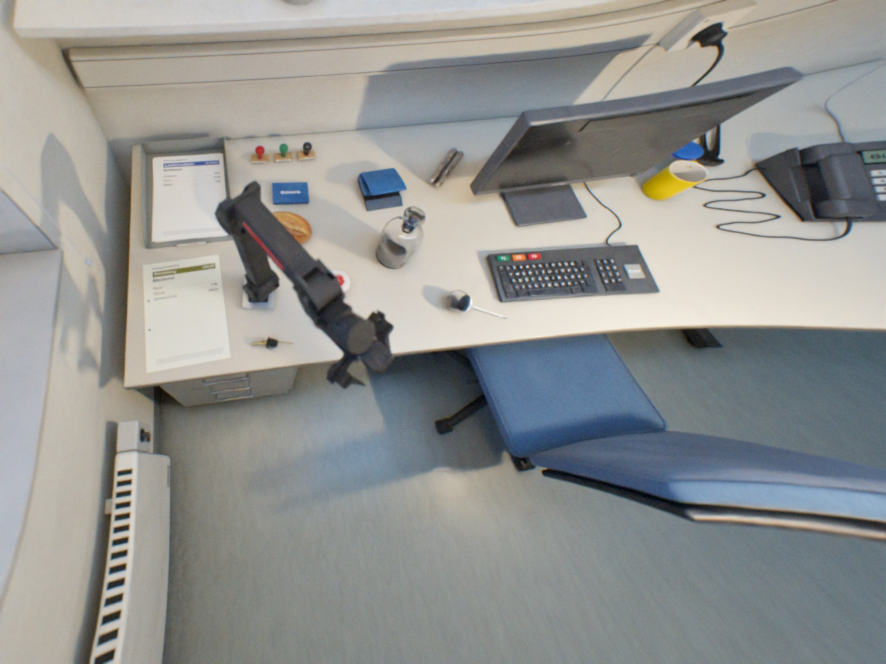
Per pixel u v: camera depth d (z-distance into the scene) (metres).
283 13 0.906
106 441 1.176
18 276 0.949
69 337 0.997
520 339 1.228
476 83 1.421
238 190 1.400
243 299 1.227
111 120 1.357
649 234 1.394
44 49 1.024
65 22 0.862
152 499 1.244
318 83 1.329
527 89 1.478
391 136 1.526
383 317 0.910
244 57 1.173
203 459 1.722
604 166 1.291
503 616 1.582
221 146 1.453
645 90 1.577
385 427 1.803
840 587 1.741
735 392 1.954
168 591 1.552
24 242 0.944
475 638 1.555
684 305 1.296
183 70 1.186
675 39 1.316
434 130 1.545
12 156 0.826
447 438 1.797
